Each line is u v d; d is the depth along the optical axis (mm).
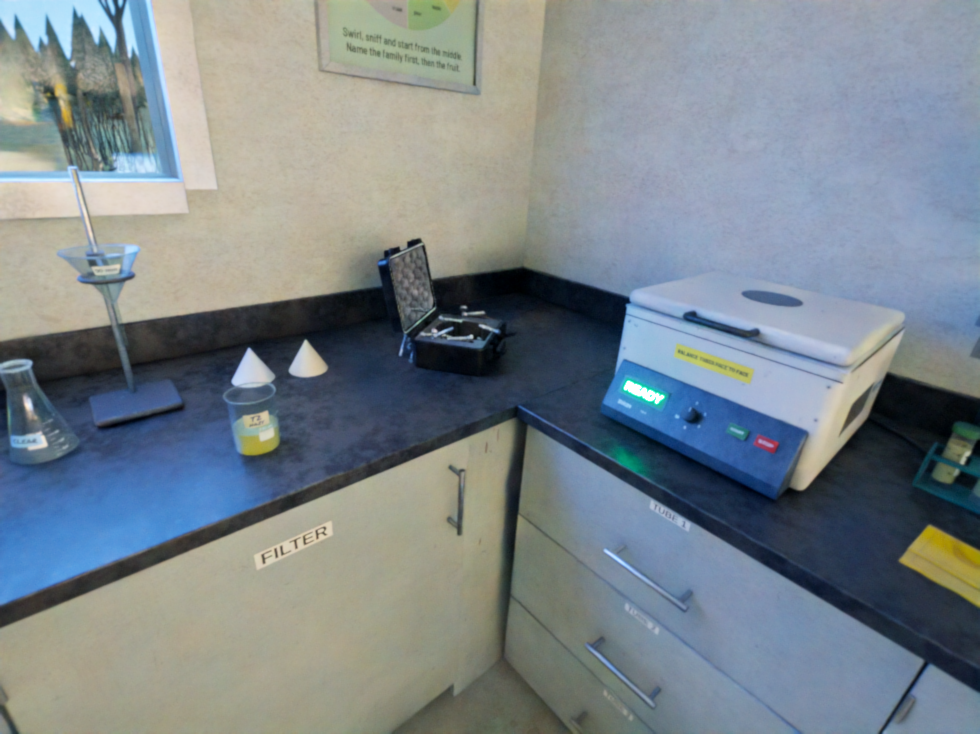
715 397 782
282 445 782
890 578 596
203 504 647
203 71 940
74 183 730
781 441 707
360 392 964
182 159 957
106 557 557
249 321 1143
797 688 679
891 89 891
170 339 1045
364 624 925
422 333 1072
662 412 829
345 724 994
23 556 550
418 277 1169
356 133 1177
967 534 678
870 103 918
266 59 1002
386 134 1227
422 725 1231
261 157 1059
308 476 714
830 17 933
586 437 858
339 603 860
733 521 677
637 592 868
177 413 852
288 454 761
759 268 1135
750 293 882
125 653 630
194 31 910
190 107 937
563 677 1102
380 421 868
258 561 717
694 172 1197
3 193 803
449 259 1496
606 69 1309
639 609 875
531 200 1620
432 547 982
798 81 995
